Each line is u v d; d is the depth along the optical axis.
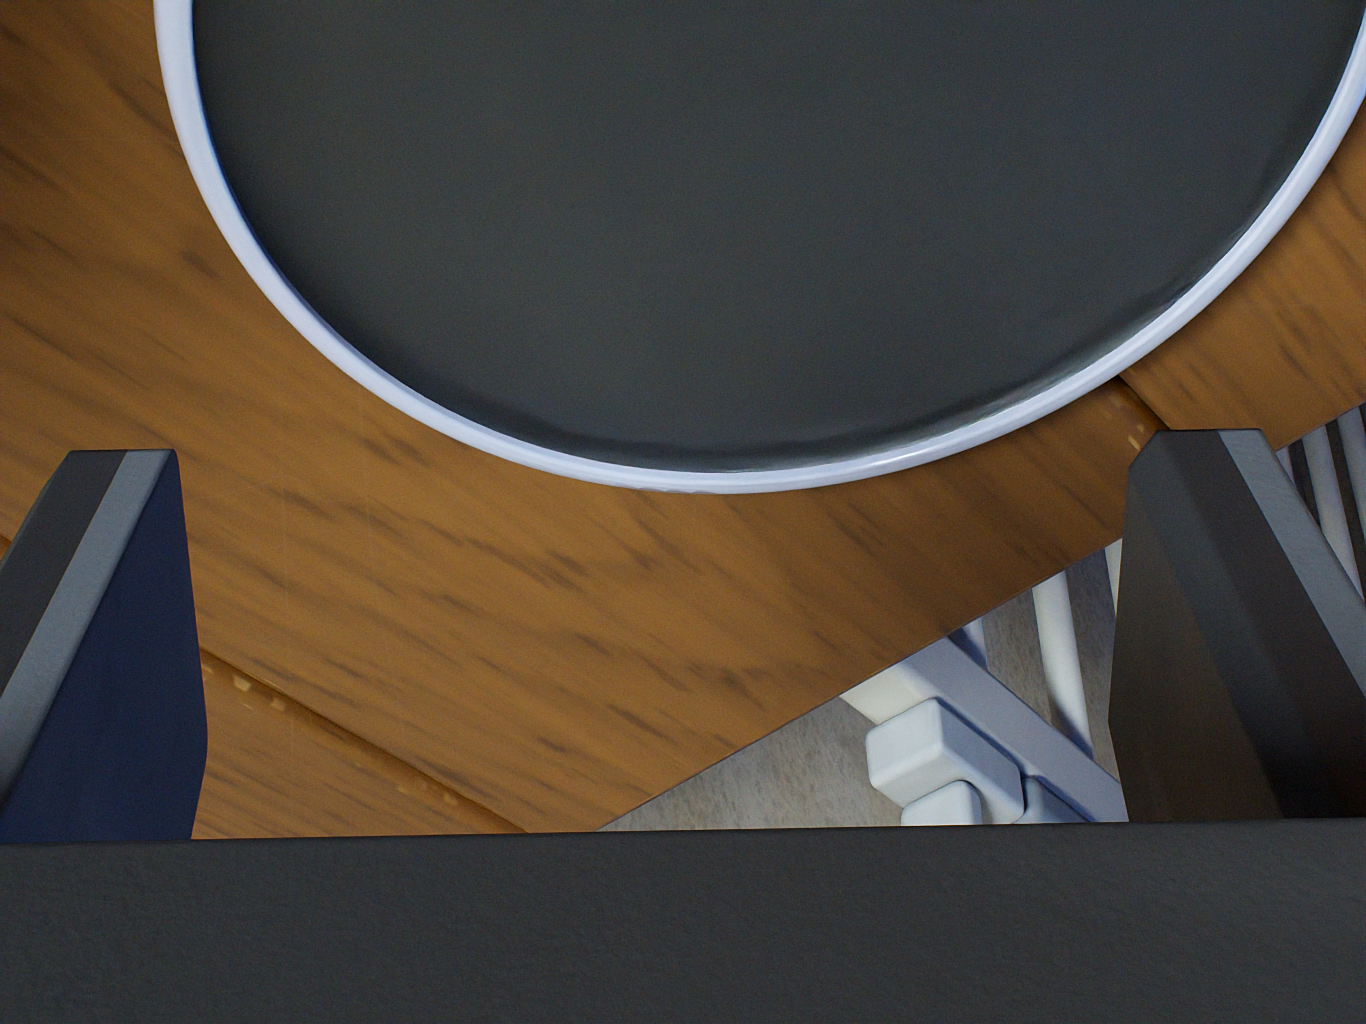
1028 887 0.082
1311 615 0.124
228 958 0.080
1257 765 0.115
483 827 0.440
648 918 0.081
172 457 0.147
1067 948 0.080
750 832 0.085
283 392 0.335
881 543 0.376
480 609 0.382
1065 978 0.079
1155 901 0.082
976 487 0.366
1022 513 0.373
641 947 0.080
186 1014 0.078
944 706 0.628
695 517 0.367
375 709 0.404
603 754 0.421
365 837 0.085
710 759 0.426
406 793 0.427
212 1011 0.078
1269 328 0.341
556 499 0.360
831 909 0.082
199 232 0.308
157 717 0.142
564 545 0.370
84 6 0.277
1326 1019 0.077
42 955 0.080
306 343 0.327
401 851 0.085
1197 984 0.078
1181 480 0.140
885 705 0.630
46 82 0.285
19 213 0.303
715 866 0.084
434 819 0.435
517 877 0.083
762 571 0.380
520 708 0.407
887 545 0.377
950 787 0.627
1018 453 0.360
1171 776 0.135
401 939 0.081
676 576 0.379
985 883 0.083
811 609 0.390
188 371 0.330
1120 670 0.150
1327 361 0.348
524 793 0.430
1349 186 0.318
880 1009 0.078
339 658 0.390
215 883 0.083
